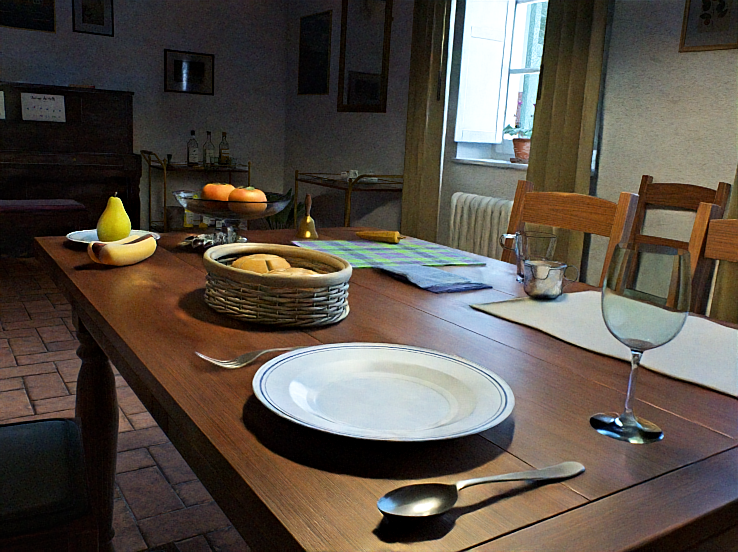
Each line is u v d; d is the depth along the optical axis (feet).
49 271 4.350
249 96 18.417
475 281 4.170
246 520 1.717
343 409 2.147
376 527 1.541
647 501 1.727
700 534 1.689
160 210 17.718
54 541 3.293
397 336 3.009
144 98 16.927
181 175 17.834
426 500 1.639
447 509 1.576
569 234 10.090
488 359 2.769
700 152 8.957
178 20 16.994
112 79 16.429
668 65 9.260
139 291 3.522
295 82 18.465
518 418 2.196
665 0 9.236
